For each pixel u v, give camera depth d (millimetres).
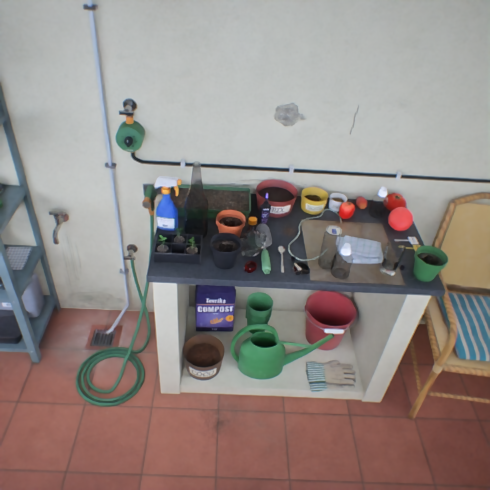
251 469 1941
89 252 2279
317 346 2133
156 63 1688
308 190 1985
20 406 2089
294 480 1918
